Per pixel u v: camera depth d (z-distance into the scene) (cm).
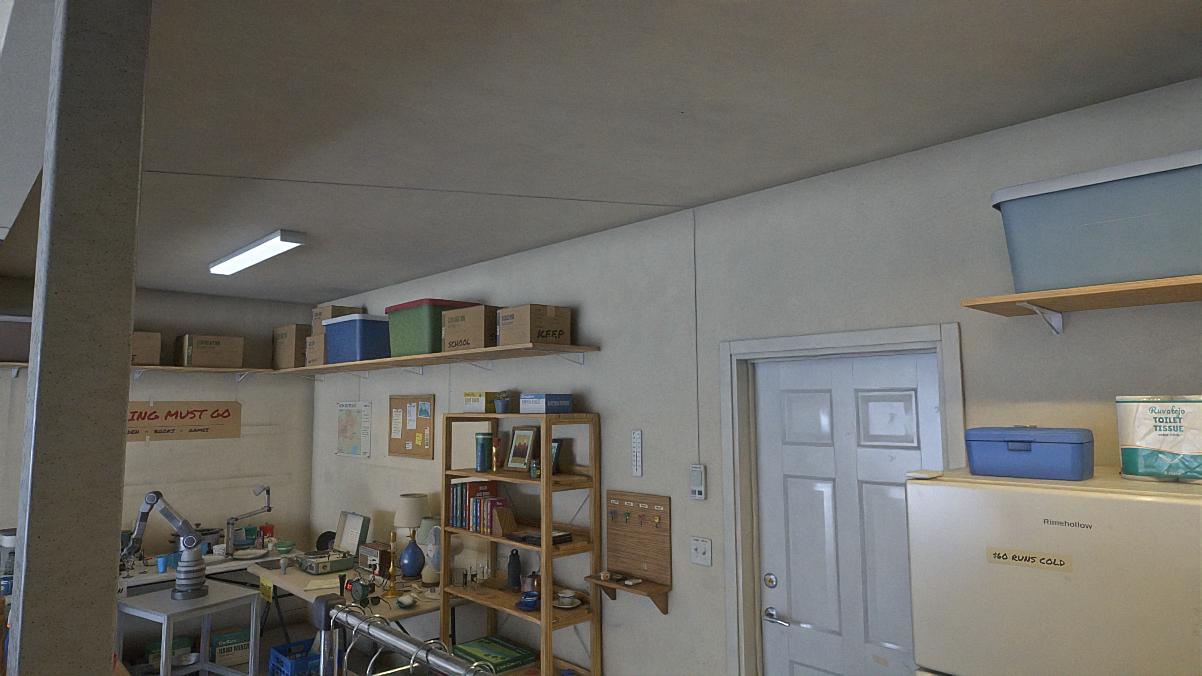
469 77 196.5
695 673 311.7
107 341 83.4
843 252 273.8
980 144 240.3
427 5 160.9
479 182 289.6
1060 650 152.4
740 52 183.5
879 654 265.2
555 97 209.7
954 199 245.3
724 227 315.7
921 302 251.1
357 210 330.0
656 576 329.2
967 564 166.8
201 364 538.1
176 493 551.0
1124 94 210.3
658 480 334.2
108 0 86.2
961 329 240.9
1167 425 164.2
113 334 83.9
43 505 78.2
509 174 279.8
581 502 371.4
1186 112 201.0
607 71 193.5
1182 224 172.5
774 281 295.3
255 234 374.9
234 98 208.9
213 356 544.5
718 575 306.2
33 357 81.8
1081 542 150.9
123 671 269.8
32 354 82.7
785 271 291.8
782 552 297.2
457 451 459.1
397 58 185.4
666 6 162.0
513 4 160.8
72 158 82.5
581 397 376.6
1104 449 209.8
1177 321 199.5
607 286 367.6
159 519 541.8
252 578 583.8
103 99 85.1
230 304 588.6
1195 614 136.9
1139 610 143.1
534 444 389.4
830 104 216.0
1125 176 178.8
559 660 372.4
